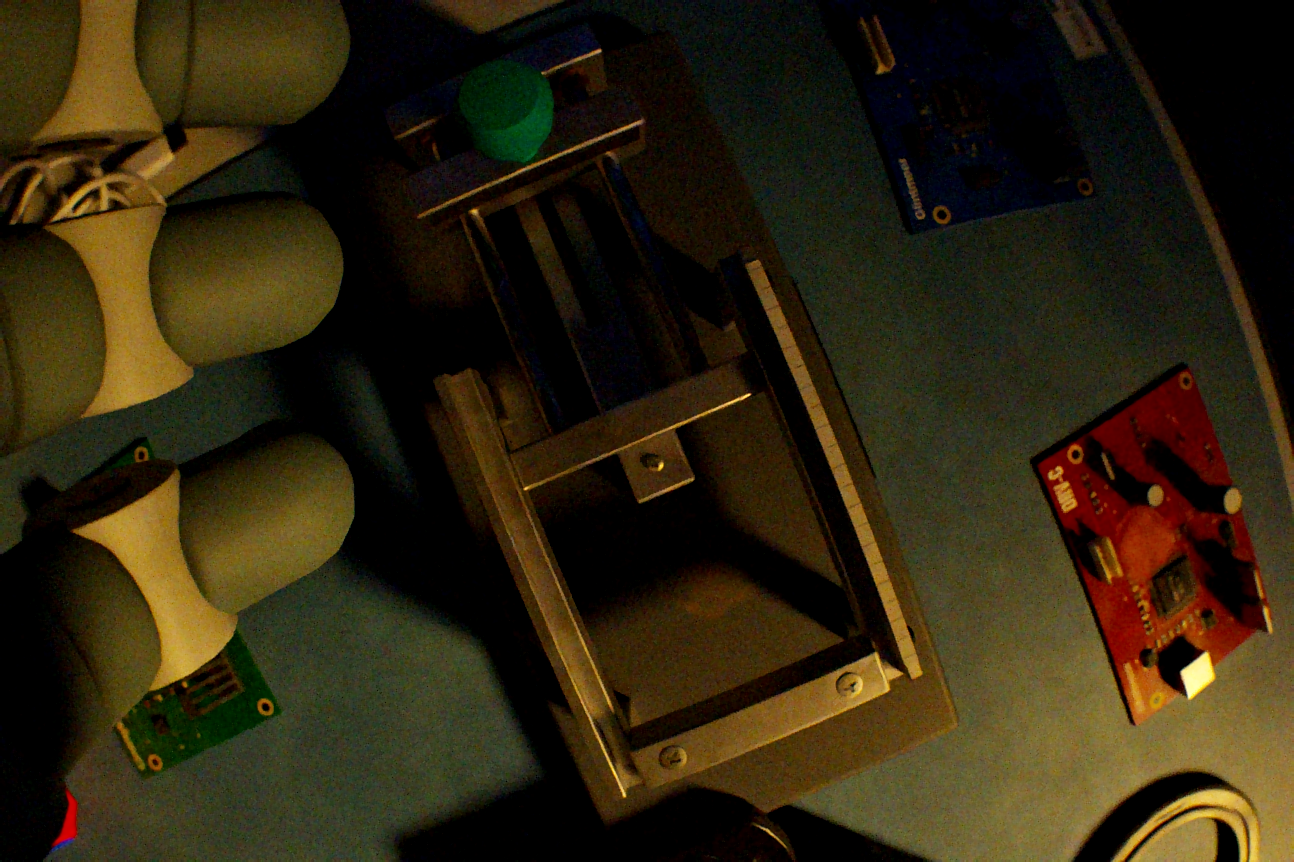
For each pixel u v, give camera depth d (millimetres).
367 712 230
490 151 151
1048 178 217
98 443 234
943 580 222
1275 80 972
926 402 222
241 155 234
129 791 235
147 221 90
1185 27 982
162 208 94
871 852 211
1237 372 217
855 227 223
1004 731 221
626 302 213
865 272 223
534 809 228
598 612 214
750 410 212
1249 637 217
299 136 231
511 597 215
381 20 231
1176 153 219
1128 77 218
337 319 230
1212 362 217
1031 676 221
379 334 229
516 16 229
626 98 173
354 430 230
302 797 232
